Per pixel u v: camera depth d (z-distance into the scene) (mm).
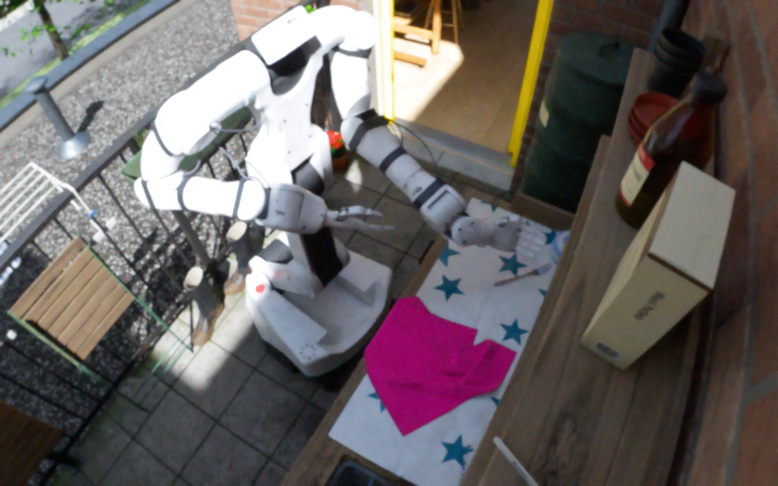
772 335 308
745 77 572
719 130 648
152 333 2035
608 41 1516
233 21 4129
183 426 1908
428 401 1089
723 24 781
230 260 2437
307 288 1583
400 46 3637
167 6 4190
